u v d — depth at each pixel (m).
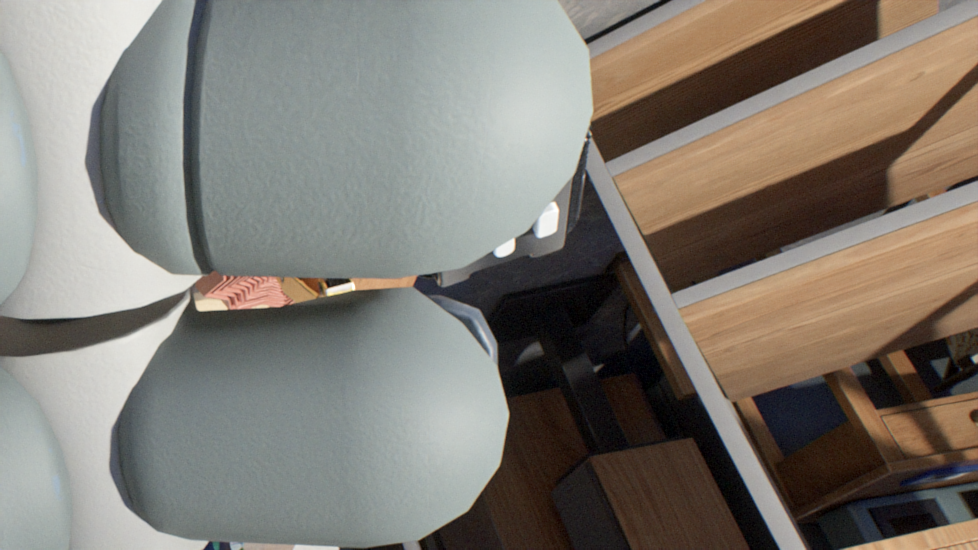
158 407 0.097
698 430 2.642
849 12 1.659
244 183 0.075
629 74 1.688
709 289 1.500
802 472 2.369
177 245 0.081
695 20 1.600
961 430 2.137
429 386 0.090
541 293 2.501
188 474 0.096
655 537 2.277
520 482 2.622
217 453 0.095
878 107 1.531
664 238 1.780
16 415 0.096
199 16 0.077
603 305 2.678
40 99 0.077
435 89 0.069
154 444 0.097
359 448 0.090
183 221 0.079
